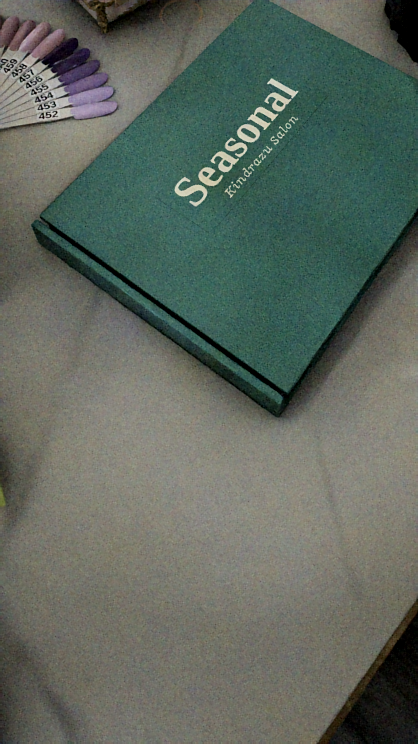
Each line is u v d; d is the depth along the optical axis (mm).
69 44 575
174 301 448
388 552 399
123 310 469
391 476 419
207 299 448
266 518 408
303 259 462
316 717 362
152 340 459
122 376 447
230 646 377
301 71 539
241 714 363
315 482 417
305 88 530
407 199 485
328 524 406
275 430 432
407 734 988
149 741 357
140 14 597
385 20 595
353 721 994
